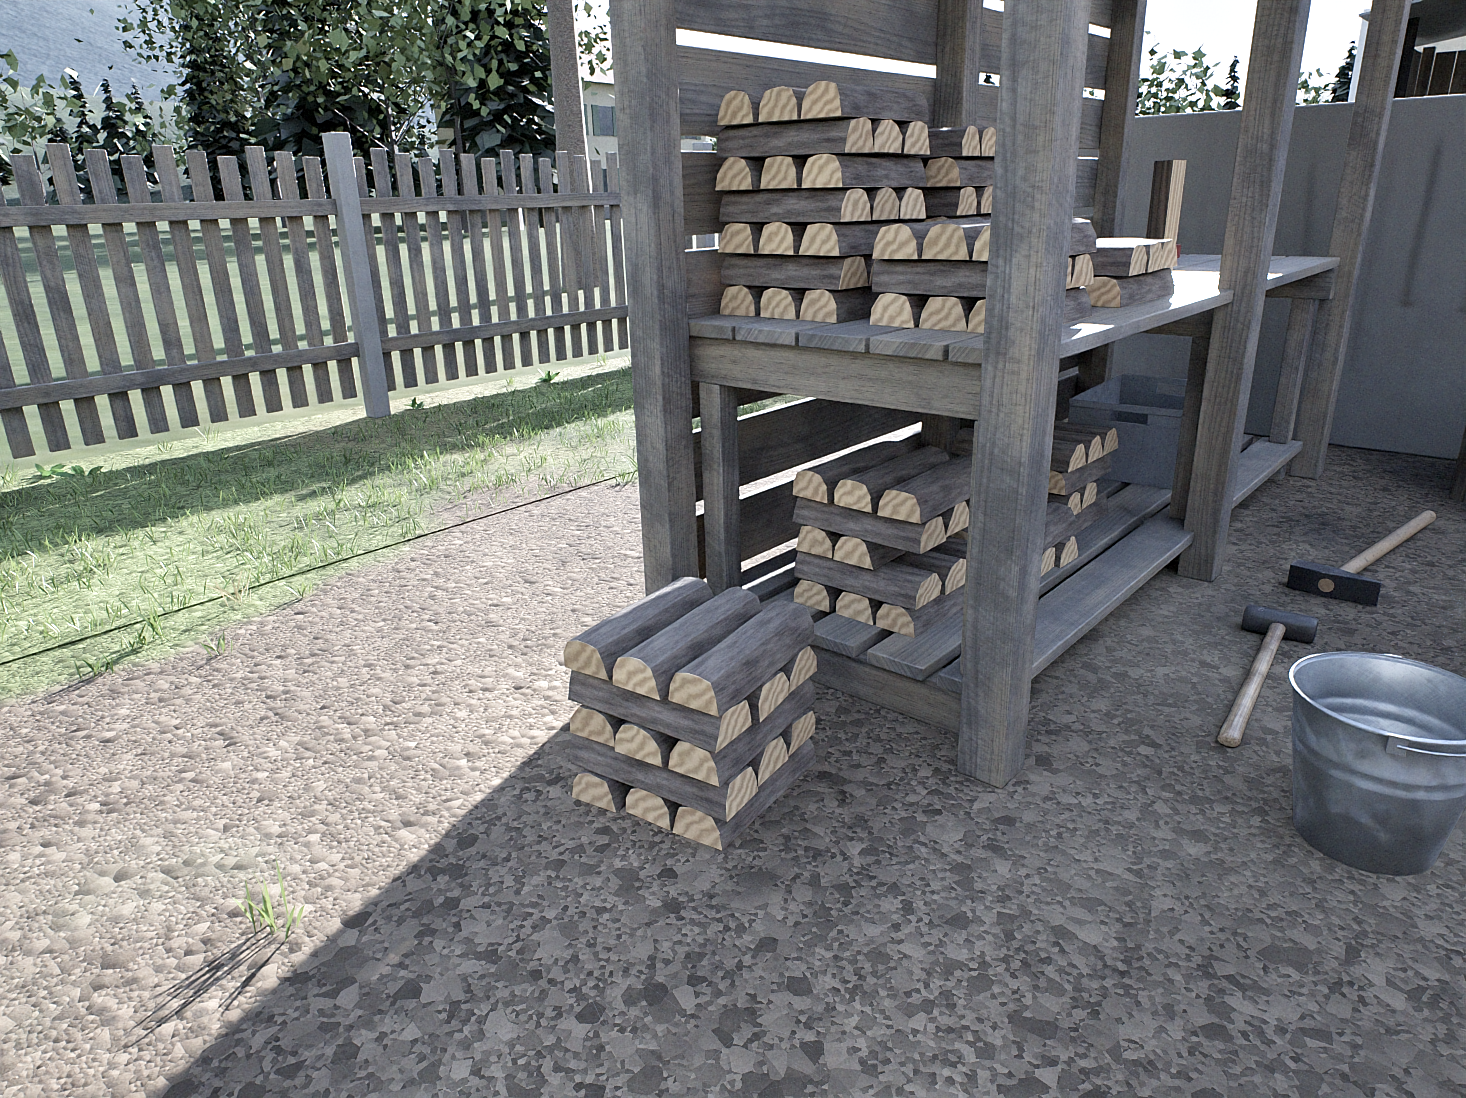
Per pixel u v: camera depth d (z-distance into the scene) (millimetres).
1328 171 3572
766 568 2372
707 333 1988
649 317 1951
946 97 2655
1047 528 2270
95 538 3113
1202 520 2515
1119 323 1816
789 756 1734
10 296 3630
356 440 4302
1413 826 1416
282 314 4396
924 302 1858
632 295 1966
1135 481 2952
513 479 3573
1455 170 3334
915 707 1923
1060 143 1356
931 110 2682
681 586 1790
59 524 3262
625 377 5614
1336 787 1454
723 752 1527
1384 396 3649
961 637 1981
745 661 1538
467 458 3941
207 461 4016
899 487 1917
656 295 1923
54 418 3815
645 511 2124
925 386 1709
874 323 1882
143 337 3992
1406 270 3500
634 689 1548
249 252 4235
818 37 2263
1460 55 9689
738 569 2213
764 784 1664
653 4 1767
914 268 1811
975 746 1710
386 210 4624
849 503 1988
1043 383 1479
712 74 2034
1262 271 2292
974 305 1790
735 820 1588
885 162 1956
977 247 1702
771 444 2446
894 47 2494
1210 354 2393
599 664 1583
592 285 5712
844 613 2090
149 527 3206
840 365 1816
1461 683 1507
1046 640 1958
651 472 2075
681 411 2043
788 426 2484
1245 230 2269
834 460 2111
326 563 2842
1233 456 2443
